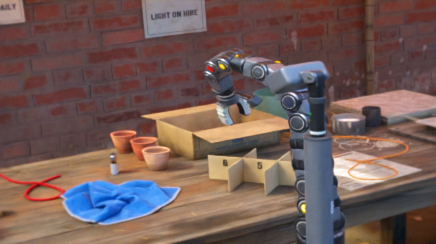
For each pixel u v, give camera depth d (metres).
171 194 2.204
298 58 4.167
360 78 4.411
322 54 4.237
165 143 2.622
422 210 3.795
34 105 3.535
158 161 2.386
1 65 3.412
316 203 1.632
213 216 2.042
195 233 1.940
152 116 2.694
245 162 2.266
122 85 3.715
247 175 2.279
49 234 1.968
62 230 1.989
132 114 3.784
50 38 3.487
